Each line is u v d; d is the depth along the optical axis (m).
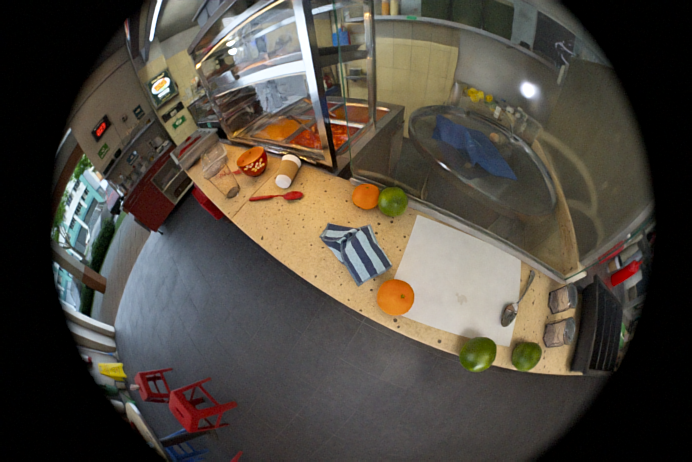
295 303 1.083
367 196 0.388
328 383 0.768
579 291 0.191
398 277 0.331
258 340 0.925
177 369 0.619
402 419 0.567
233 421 0.467
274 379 0.766
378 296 0.282
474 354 0.180
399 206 0.355
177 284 1.136
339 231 0.387
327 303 1.077
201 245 1.388
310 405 0.665
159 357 0.615
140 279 1.119
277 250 0.382
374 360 0.846
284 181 0.454
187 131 1.416
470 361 0.178
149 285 1.090
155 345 0.681
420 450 0.353
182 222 1.605
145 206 1.163
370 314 0.296
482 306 0.270
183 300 1.048
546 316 0.204
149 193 1.183
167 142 1.248
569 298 0.151
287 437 0.470
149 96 0.624
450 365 0.749
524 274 0.284
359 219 0.413
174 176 1.528
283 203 0.460
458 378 0.679
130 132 0.655
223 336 0.914
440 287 0.309
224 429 0.376
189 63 0.961
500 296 0.272
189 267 1.248
